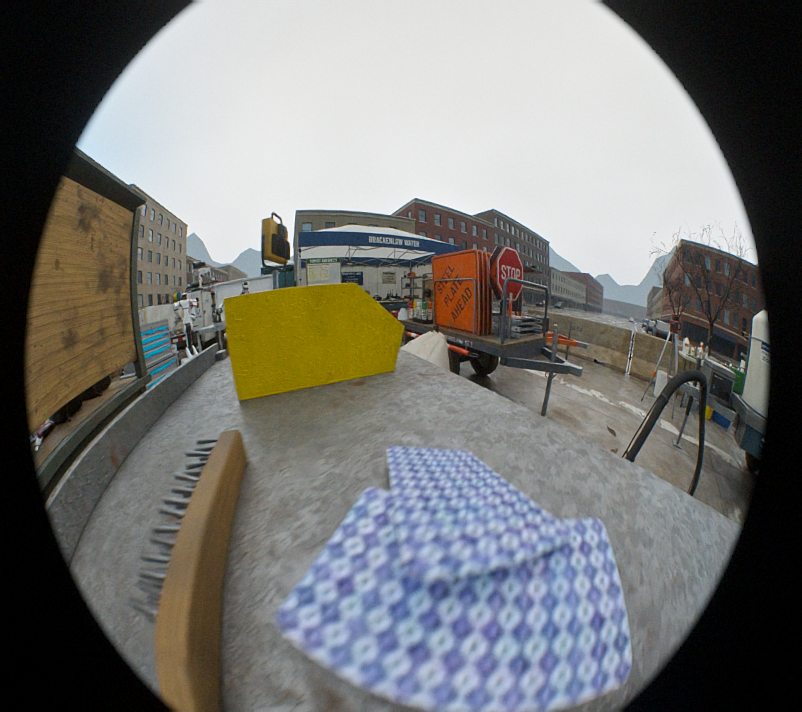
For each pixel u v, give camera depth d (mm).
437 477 112
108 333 208
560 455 142
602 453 128
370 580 54
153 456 112
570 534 51
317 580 51
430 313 2996
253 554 77
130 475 76
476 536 61
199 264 3440
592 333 3543
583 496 98
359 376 329
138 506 59
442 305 2454
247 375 248
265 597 58
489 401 246
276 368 267
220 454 109
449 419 215
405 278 8507
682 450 671
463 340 2137
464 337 2121
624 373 2742
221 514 80
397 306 5645
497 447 167
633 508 68
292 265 6161
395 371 355
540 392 2384
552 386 2521
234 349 232
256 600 55
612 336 3076
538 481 124
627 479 91
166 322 1323
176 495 89
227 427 187
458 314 2238
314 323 280
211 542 60
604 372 2876
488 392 269
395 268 8204
